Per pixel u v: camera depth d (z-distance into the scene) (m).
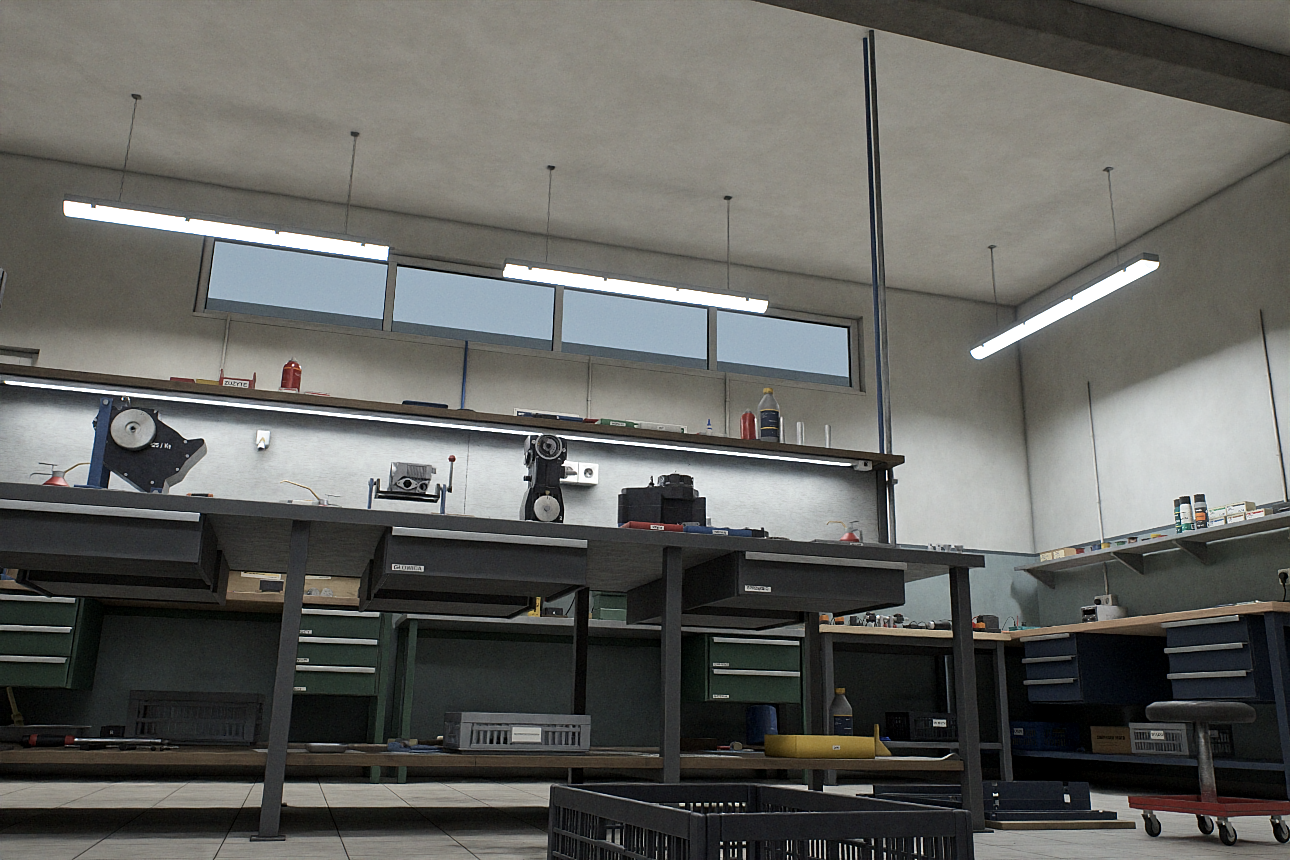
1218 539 6.039
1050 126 5.677
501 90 5.453
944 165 6.093
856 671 6.969
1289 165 5.877
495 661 6.288
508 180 6.364
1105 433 7.046
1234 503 5.773
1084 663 6.033
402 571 3.104
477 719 3.189
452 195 6.561
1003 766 6.314
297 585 3.031
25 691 5.530
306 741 5.873
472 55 5.170
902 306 7.802
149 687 5.707
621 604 6.183
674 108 5.582
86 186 6.260
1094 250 7.133
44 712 5.532
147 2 4.832
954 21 4.533
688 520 3.669
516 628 5.990
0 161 6.149
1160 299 6.696
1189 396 6.393
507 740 3.206
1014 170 6.132
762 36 4.982
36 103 5.657
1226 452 6.091
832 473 4.310
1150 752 5.693
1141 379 6.783
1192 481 6.306
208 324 6.273
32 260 6.067
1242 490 5.960
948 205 6.559
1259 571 5.801
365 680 5.383
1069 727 6.641
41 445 3.459
